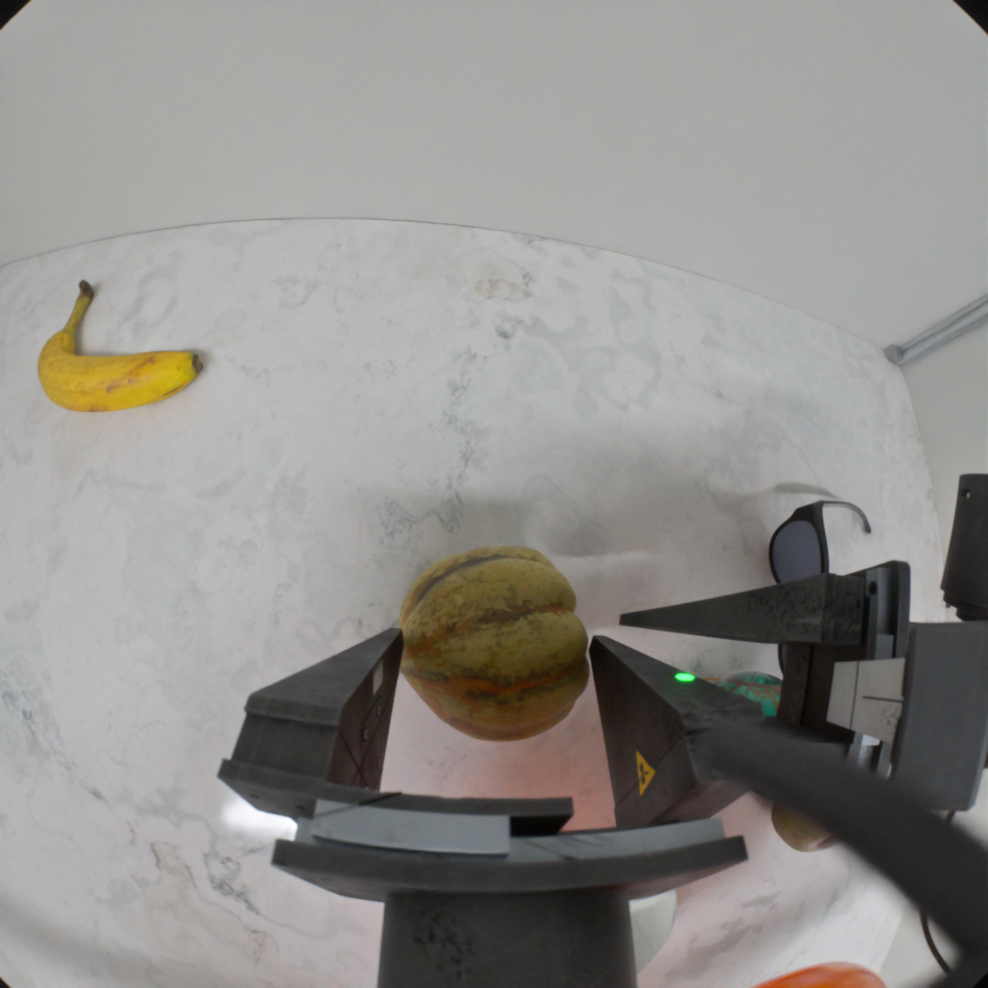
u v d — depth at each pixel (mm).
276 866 63
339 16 139
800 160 213
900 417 395
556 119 220
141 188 223
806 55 132
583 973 53
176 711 206
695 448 311
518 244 326
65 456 221
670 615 173
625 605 273
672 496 298
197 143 203
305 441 258
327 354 274
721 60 156
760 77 159
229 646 223
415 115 216
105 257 256
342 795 76
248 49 145
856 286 328
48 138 141
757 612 143
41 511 209
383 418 271
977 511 114
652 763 109
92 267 252
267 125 205
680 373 325
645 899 221
